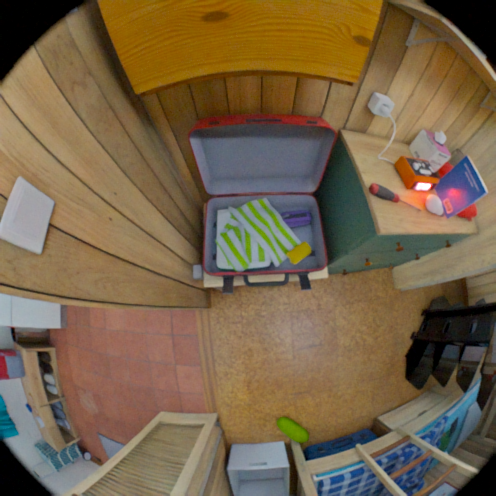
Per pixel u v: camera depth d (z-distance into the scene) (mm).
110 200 306
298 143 562
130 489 196
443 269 690
